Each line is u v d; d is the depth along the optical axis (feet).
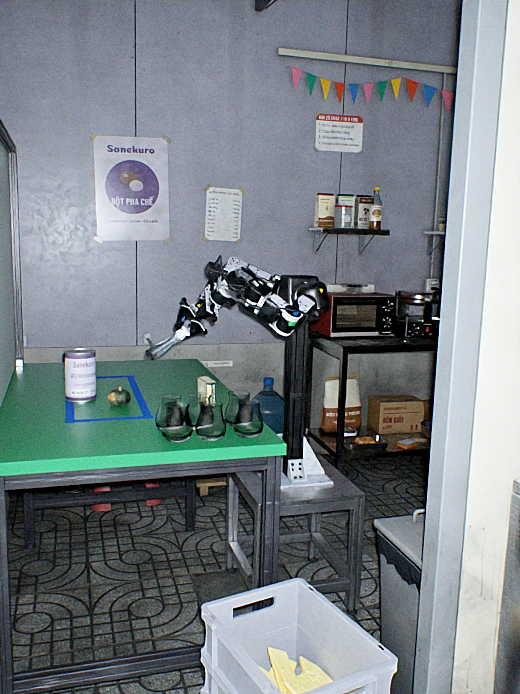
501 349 4.371
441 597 4.576
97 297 12.013
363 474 12.729
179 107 11.856
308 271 13.073
